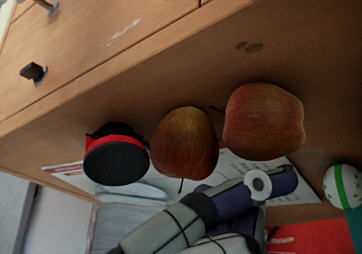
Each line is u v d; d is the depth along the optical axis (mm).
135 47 347
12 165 568
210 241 200
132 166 419
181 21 315
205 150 364
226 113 326
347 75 326
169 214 205
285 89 351
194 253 192
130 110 406
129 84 366
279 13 275
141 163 415
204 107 389
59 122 442
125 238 199
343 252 1180
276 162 471
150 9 356
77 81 399
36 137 481
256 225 223
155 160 374
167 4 340
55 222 901
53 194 915
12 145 508
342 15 271
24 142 496
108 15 410
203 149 363
